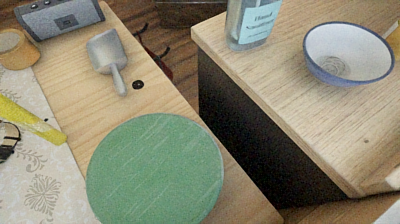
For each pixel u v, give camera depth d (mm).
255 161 441
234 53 316
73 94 469
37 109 448
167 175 305
